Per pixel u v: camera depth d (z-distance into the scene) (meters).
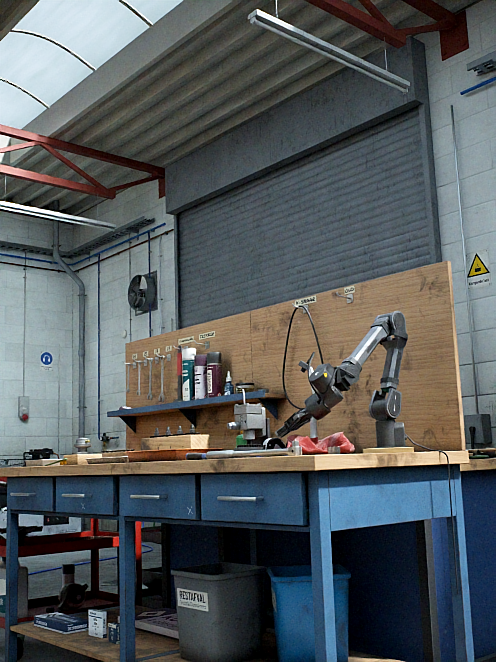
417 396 2.572
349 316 2.832
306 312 3.000
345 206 7.119
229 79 7.564
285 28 4.930
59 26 7.248
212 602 2.554
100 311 10.443
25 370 10.436
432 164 6.408
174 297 9.144
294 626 2.457
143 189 9.874
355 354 2.375
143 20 6.941
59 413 10.646
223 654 2.546
